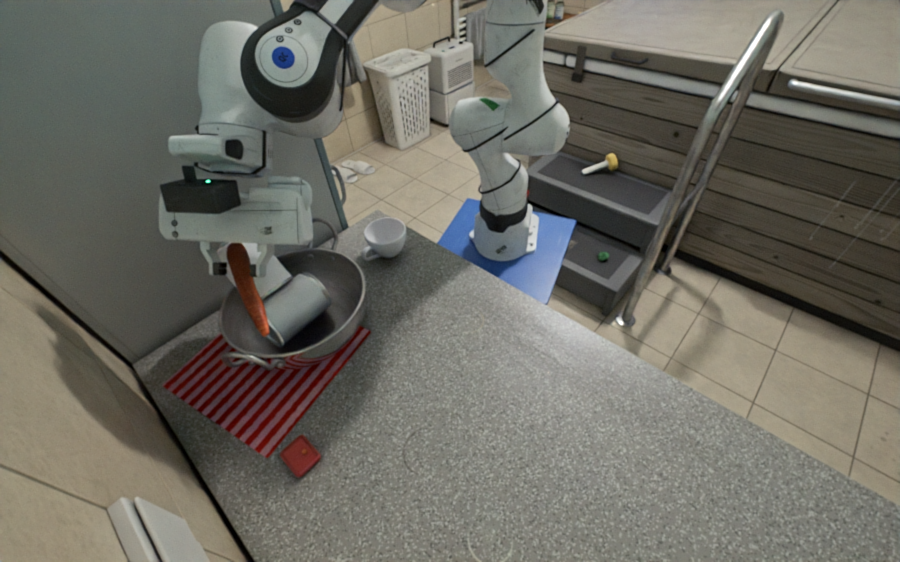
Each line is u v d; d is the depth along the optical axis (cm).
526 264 104.4
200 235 53.8
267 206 53.1
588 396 61.5
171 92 57.7
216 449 59.2
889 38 149.1
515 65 74.0
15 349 36.6
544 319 72.1
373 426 60.3
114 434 42.4
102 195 57.2
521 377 64.4
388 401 62.9
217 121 49.6
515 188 91.8
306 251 75.6
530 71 75.2
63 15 46.7
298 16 43.6
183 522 35.3
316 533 51.0
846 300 161.5
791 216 158.4
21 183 50.5
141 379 68.4
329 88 45.5
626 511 50.7
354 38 256.4
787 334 168.6
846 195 142.8
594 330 175.9
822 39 151.1
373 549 49.4
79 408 39.4
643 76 164.2
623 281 170.1
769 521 49.0
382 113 300.0
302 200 53.5
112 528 28.9
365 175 274.3
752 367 159.2
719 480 52.5
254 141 51.3
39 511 23.5
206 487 58.3
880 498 50.0
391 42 277.9
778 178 153.7
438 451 57.2
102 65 51.1
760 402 149.3
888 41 147.2
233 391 65.6
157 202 62.8
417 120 289.7
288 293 67.5
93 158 54.6
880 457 133.9
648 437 56.8
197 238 53.9
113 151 55.9
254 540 50.9
